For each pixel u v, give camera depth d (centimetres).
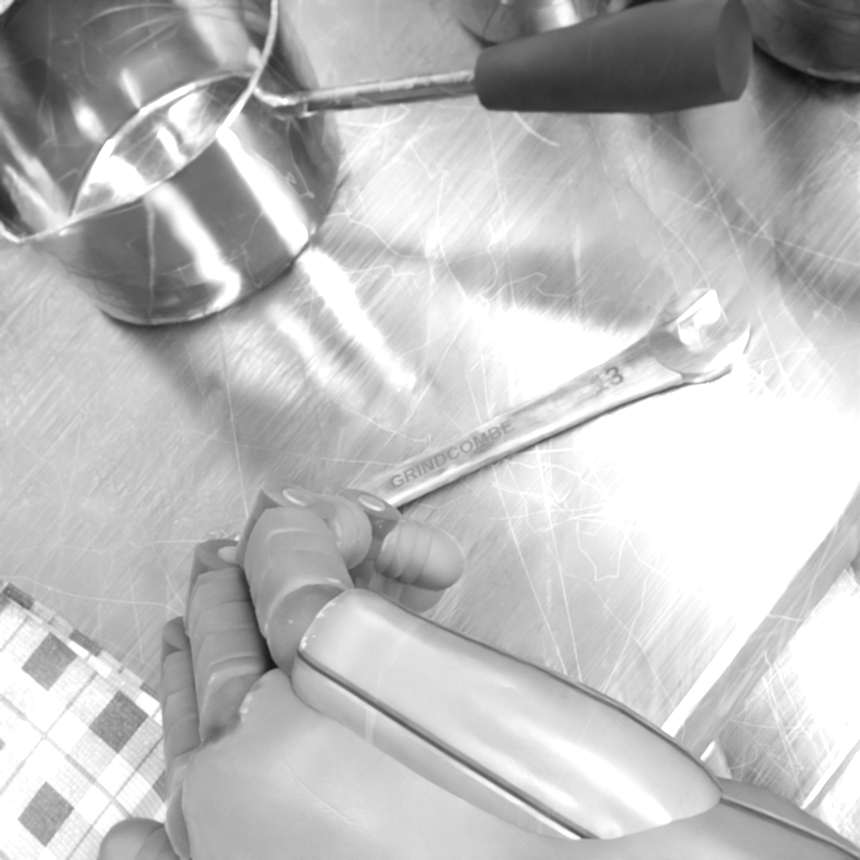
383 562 22.5
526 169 40.5
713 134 38.6
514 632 34.9
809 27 36.0
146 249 38.8
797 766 66.9
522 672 16.7
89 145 46.5
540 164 40.4
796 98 38.0
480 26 42.2
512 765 16.1
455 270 40.0
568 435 36.5
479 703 16.3
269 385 40.9
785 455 34.1
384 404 39.1
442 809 16.6
